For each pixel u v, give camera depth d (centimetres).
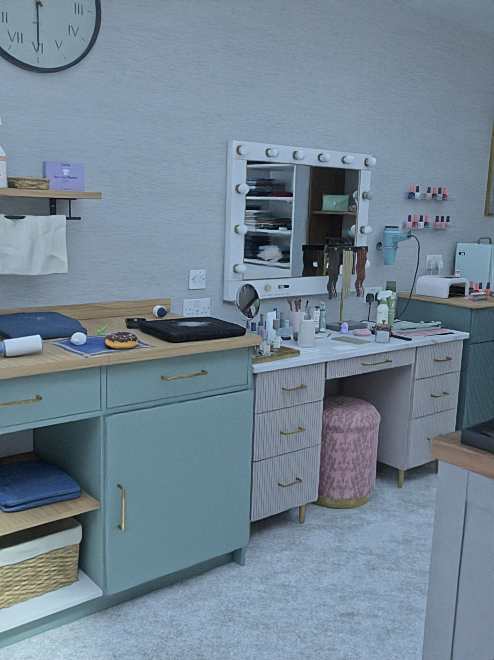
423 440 331.2
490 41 400.0
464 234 415.0
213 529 242.7
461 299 358.7
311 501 290.2
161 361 219.6
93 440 215.0
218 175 294.4
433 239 396.5
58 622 217.1
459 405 355.5
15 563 207.8
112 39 254.4
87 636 213.2
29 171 243.0
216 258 300.9
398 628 222.4
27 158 241.8
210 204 294.2
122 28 256.2
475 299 355.5
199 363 229.3
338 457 303.1
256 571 254.3
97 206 261.5
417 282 371.4
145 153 270.7
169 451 225.0
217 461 238.7
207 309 301.3
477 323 348.2
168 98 273.2
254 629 219.5
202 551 241.2
